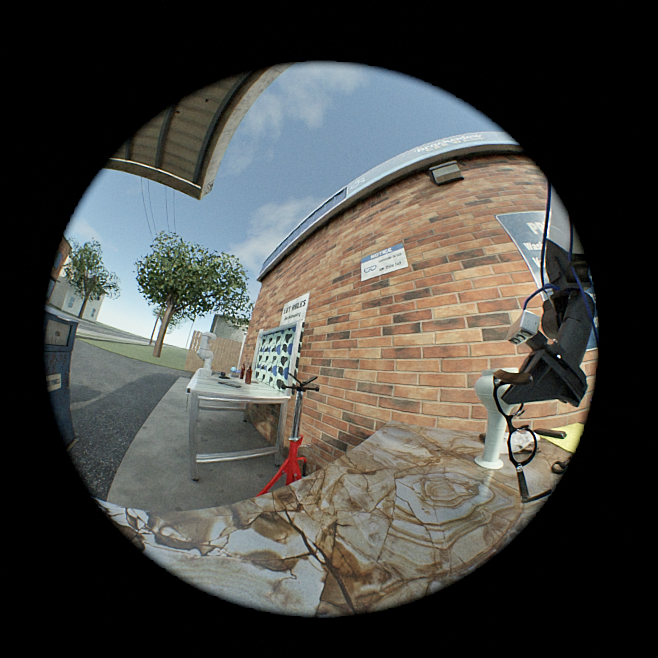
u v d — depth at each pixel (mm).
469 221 504
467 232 524
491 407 179
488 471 114
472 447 232
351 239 1345
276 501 130
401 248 885
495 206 328
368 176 1205
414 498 129
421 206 793
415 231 818
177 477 461
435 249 692
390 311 860
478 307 479
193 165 523
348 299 1154
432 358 616
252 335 2811
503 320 373
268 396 1057
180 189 650
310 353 1315
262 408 1728
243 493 598
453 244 600
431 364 612
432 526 64
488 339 424
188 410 1527
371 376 842
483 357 429
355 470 230
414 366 675
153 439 646
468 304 521
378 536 73
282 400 1165
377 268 1010
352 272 1203
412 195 870
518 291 309
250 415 1972
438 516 76
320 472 219
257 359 2165
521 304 298
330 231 1731
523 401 67
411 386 657
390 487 168
